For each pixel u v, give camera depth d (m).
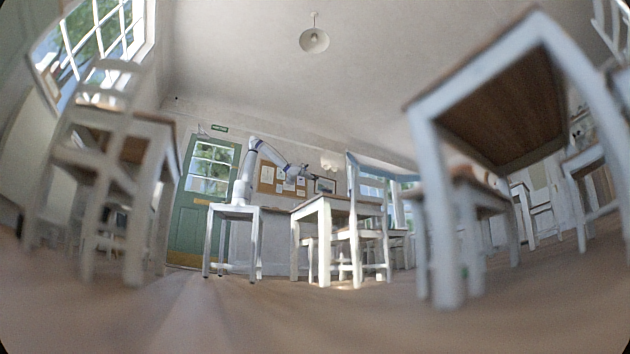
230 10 1.993
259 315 0.553
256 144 2.235
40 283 0.136
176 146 1.017
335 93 3.435
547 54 0.370
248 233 2.997
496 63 0.437
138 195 0.675
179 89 3.112
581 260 0.295
